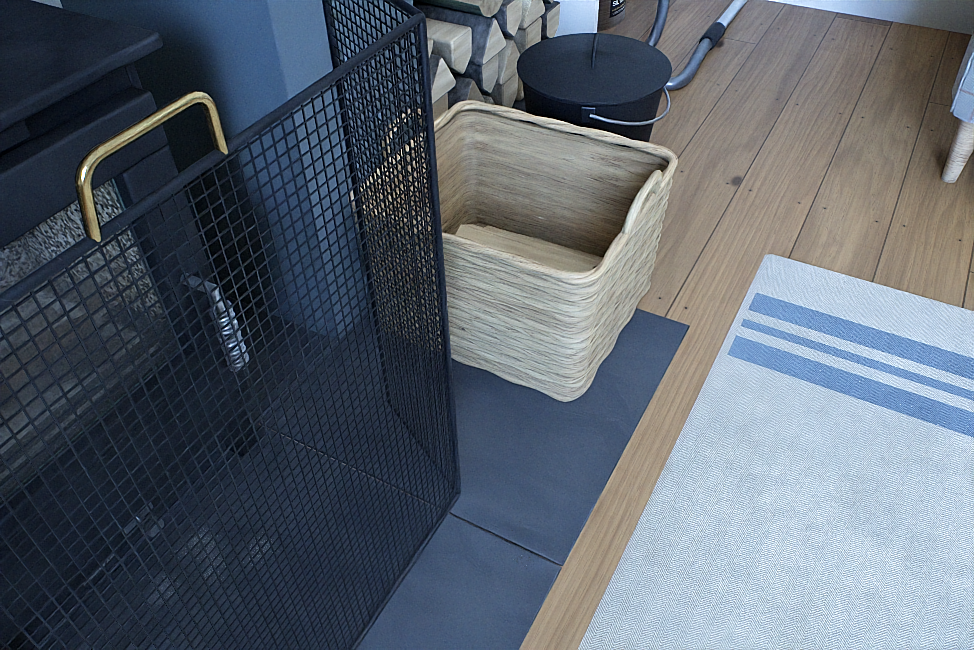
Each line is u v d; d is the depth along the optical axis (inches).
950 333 51.10
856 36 84.00
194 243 33.87
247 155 44.85
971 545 40.08
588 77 56.04
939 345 50.34
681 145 68.91
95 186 28.64
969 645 36.39
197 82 43.09
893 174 64.93
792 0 90.23
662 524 41.35
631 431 45.91
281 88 40.18
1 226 25.97
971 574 38.94
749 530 40.98
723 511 41.84
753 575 39.15
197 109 44.52
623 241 42.54
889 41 82.95
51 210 27.39
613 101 54.24
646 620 37.59
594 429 46.08
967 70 56.89
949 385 47.87
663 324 52.35
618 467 44.33
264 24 38.06
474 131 55.46
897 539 40.42
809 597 38.25
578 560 40.21
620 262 44.10
